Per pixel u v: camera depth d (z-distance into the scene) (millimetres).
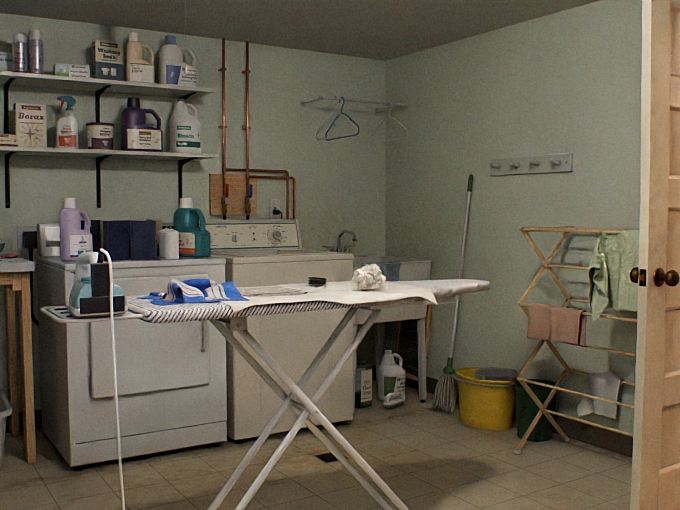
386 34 4133
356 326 4074
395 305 2219
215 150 4259
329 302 1980
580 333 3106
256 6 3556
